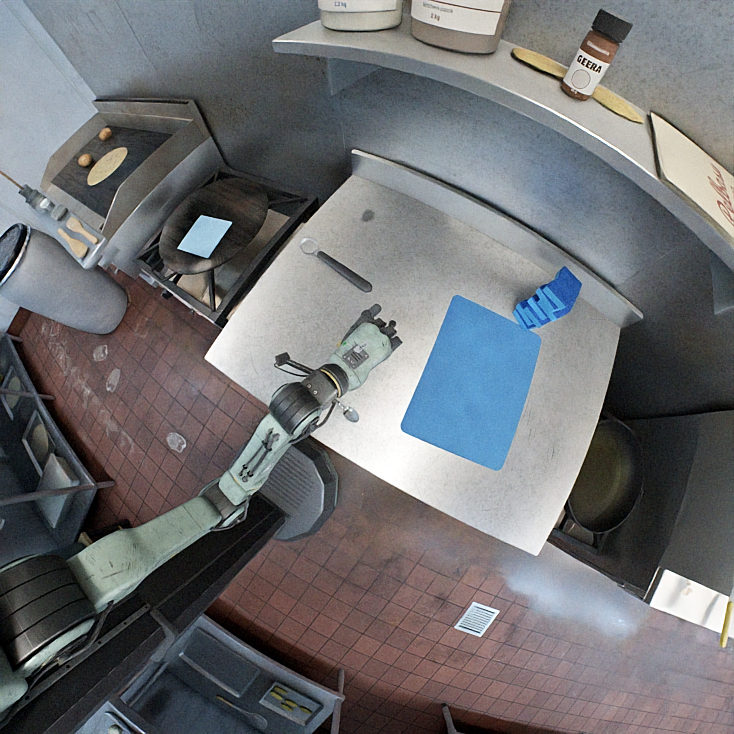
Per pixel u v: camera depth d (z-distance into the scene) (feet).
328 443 2.125
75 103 3.892
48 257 3.196
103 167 3.029
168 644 1.040
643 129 0.781
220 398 5.144
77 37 1.695
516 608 4.074
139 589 1.183
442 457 2.093
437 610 4.149
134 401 5.113
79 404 5.073
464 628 4.015
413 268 2.467
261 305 2.393
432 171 2.294
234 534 2.570
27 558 0.504
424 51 0.851
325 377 1.520
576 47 0.799
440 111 1.667
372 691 3.639
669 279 1.575
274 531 3.297
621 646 3.545
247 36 1.508
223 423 5.032
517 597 4.140
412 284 2.429
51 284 3.384
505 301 2.396
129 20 1.436
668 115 0.778
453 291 2.414
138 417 5.031
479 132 1.672
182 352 5.368
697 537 1.568
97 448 4.833
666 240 1.365
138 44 1.738
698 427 2.176
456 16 0.686
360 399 2.203
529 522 1.942
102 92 2.793
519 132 1.489
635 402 3.236
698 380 2.036
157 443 4.910
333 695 3.054
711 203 0.635
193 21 1.414
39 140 3.678
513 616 4.029
